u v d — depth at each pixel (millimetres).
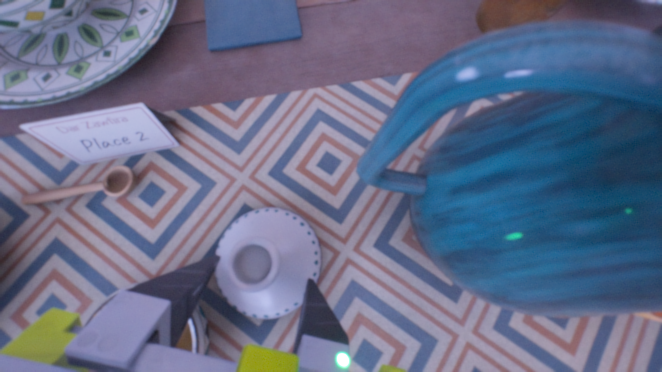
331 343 125
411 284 212
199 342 170
